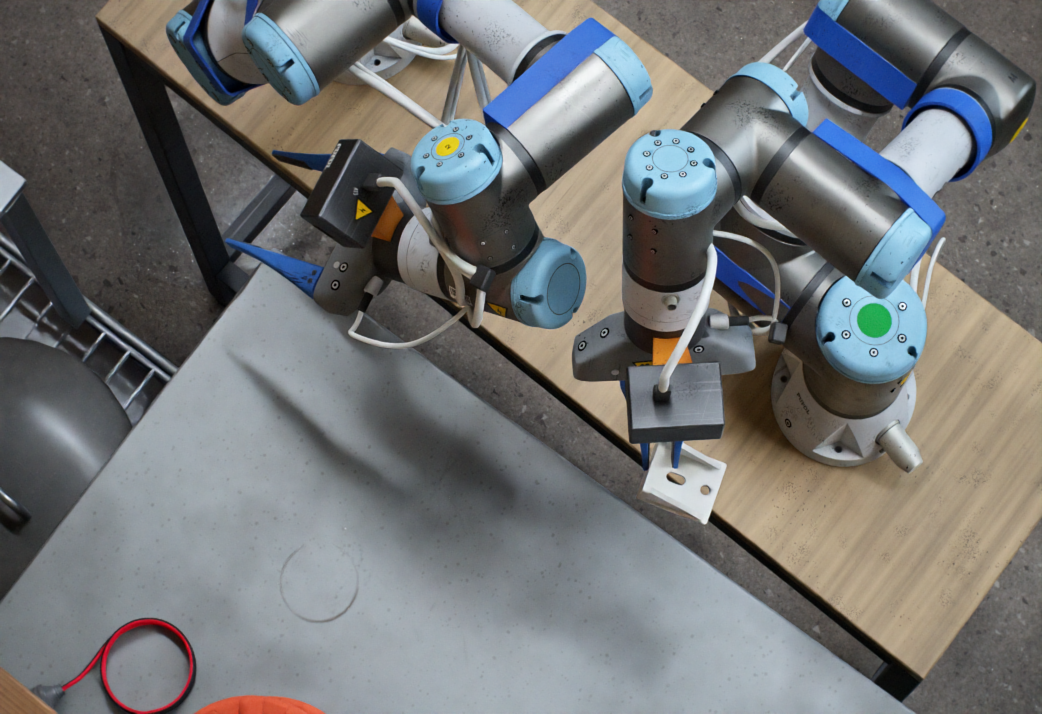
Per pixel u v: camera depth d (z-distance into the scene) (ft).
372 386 6.188
